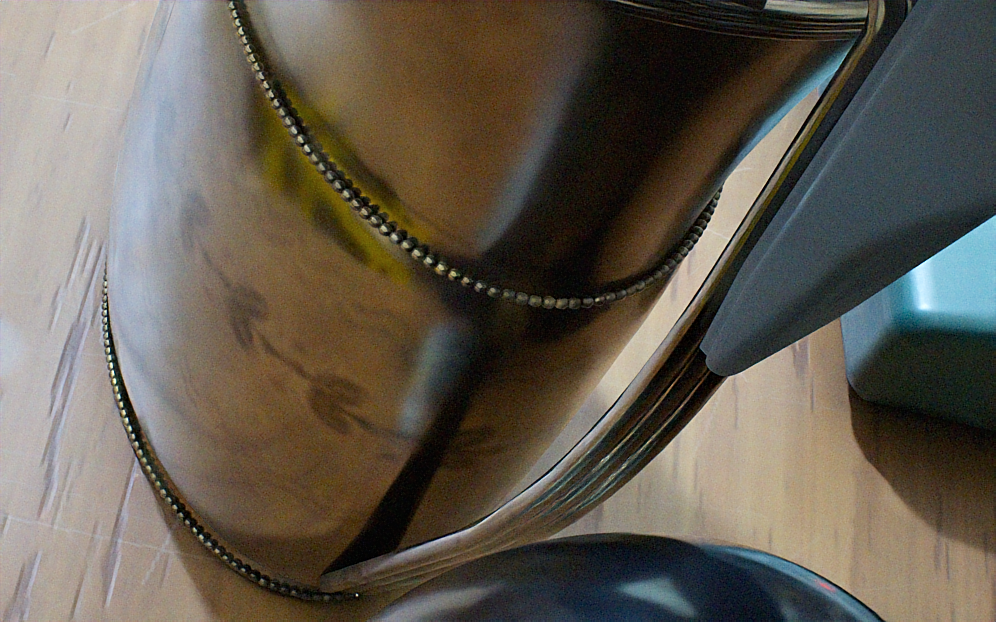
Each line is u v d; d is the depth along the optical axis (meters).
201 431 0.244
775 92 0.199
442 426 0.224
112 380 0.269
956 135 0.137
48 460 0.260
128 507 0.259
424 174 0.206
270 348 0.228
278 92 0.218
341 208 0.213
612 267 0.212
